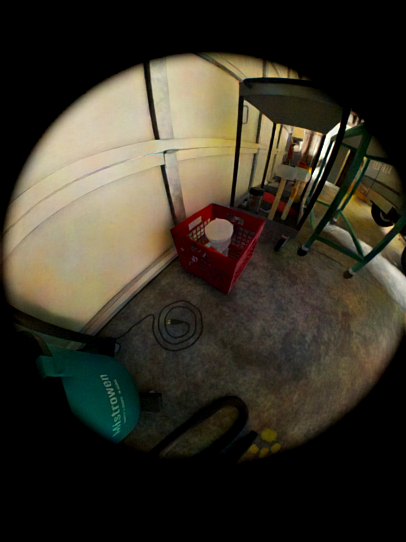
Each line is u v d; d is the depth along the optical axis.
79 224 0.267
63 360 0.117
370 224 1.240
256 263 0.723
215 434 0.223
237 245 0.827
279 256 0.759
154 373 0.370
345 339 0.390
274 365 0.383
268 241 0.855
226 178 0.816
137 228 0.456
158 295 0.594
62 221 0.220
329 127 0.349
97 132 0.177
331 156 0.286
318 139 2.338
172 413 0.274
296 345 0.422
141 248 0.519
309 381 0.314
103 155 0.214
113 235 0.382
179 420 0.257
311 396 0.270
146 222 0.480
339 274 0.647
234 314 0.532
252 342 0.450
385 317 0.386
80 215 0.259
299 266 0.702
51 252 0.217
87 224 0.288
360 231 1.043
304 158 3.057
